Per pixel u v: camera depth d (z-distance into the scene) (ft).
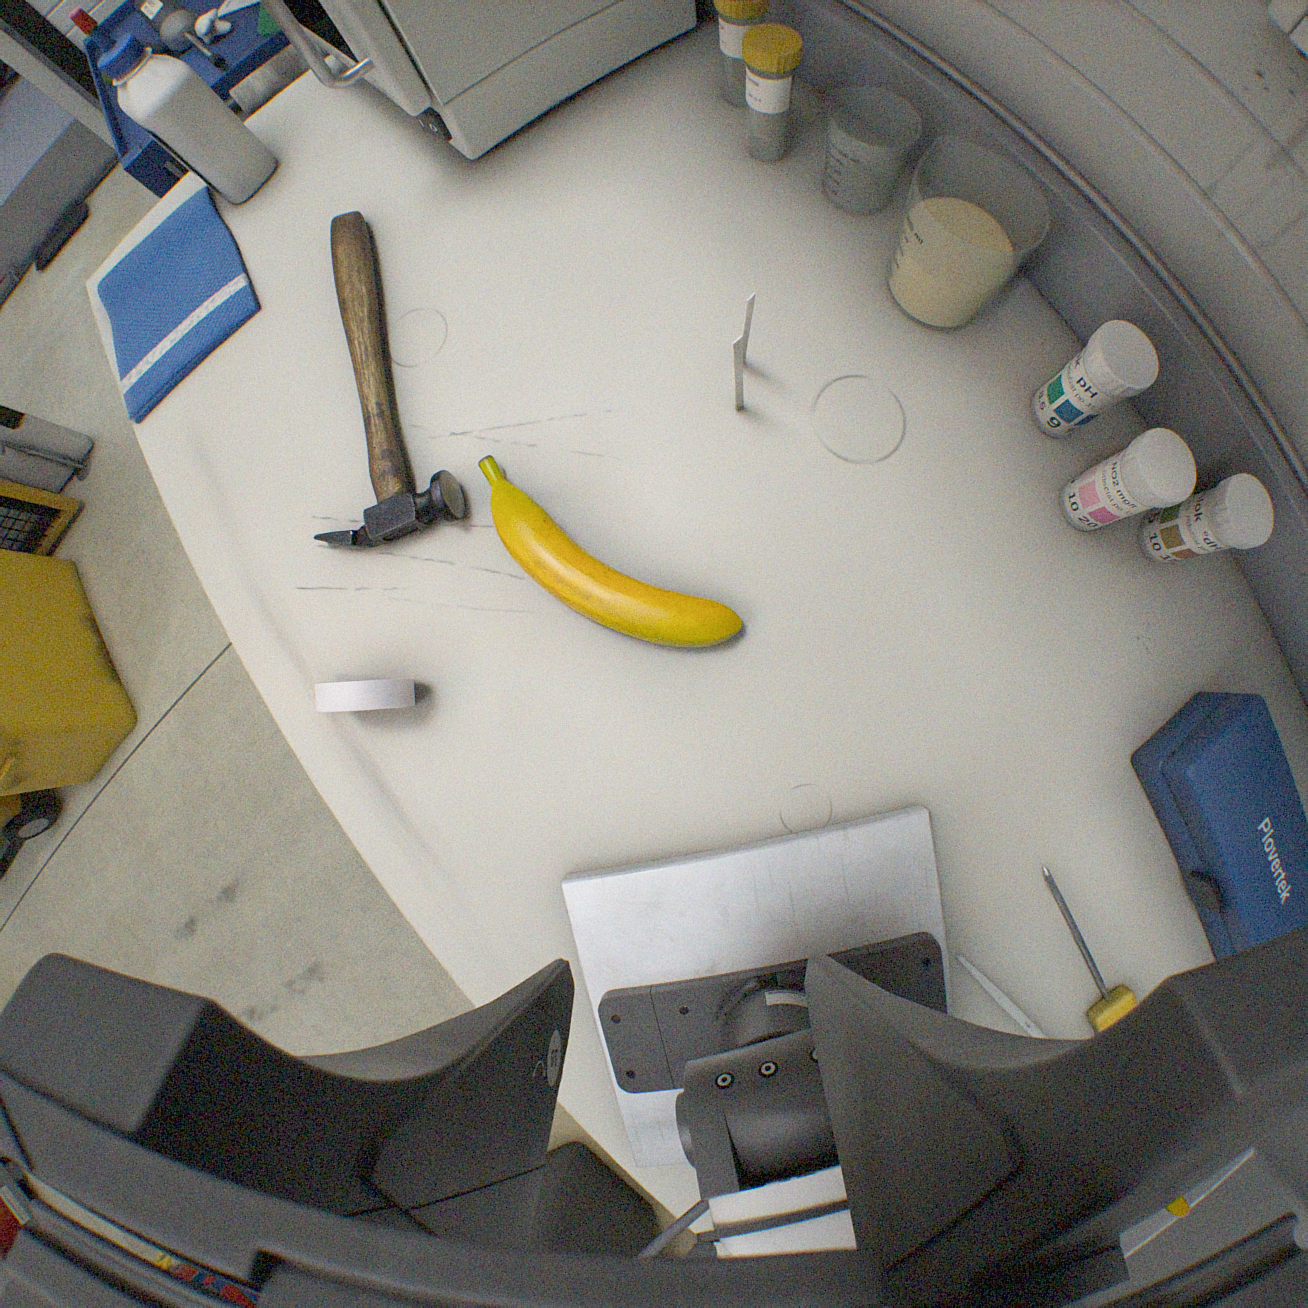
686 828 1.217
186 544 1.370
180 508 1.377
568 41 1.107
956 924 1.151
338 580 1.314
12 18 1.316
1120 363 0.857
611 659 1.243
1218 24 0.411
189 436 1.383
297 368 1.349
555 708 1.252
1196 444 1.022
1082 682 1.138
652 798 1.226
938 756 1.168
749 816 1.205
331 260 1.354
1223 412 0.901
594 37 1.132
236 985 4.504
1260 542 0.818
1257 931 0.876
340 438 1.327
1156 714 1.114
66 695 4.009
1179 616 1.113
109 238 5.037
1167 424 1.070
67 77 2.145
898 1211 0.219
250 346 1.371
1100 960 1.107
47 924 4.829
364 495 1.314
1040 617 1.153
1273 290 0.692
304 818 4.452
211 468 1.369
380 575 1.303
